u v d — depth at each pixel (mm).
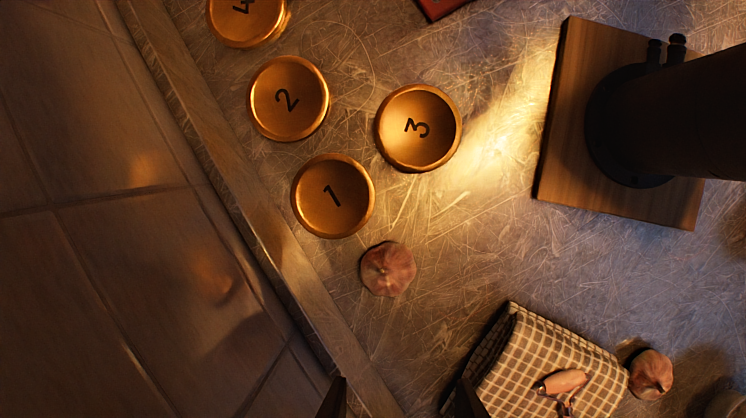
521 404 389
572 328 444
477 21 408
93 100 255
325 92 419
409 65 420
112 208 226
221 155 377
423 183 435
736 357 434
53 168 194
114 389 166
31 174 178
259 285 353
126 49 332
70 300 168
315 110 423
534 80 412
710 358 437
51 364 143
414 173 435
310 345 374
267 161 445
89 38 282
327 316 416
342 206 435
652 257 427
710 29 386
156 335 209
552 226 431
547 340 384
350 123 433
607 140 382
